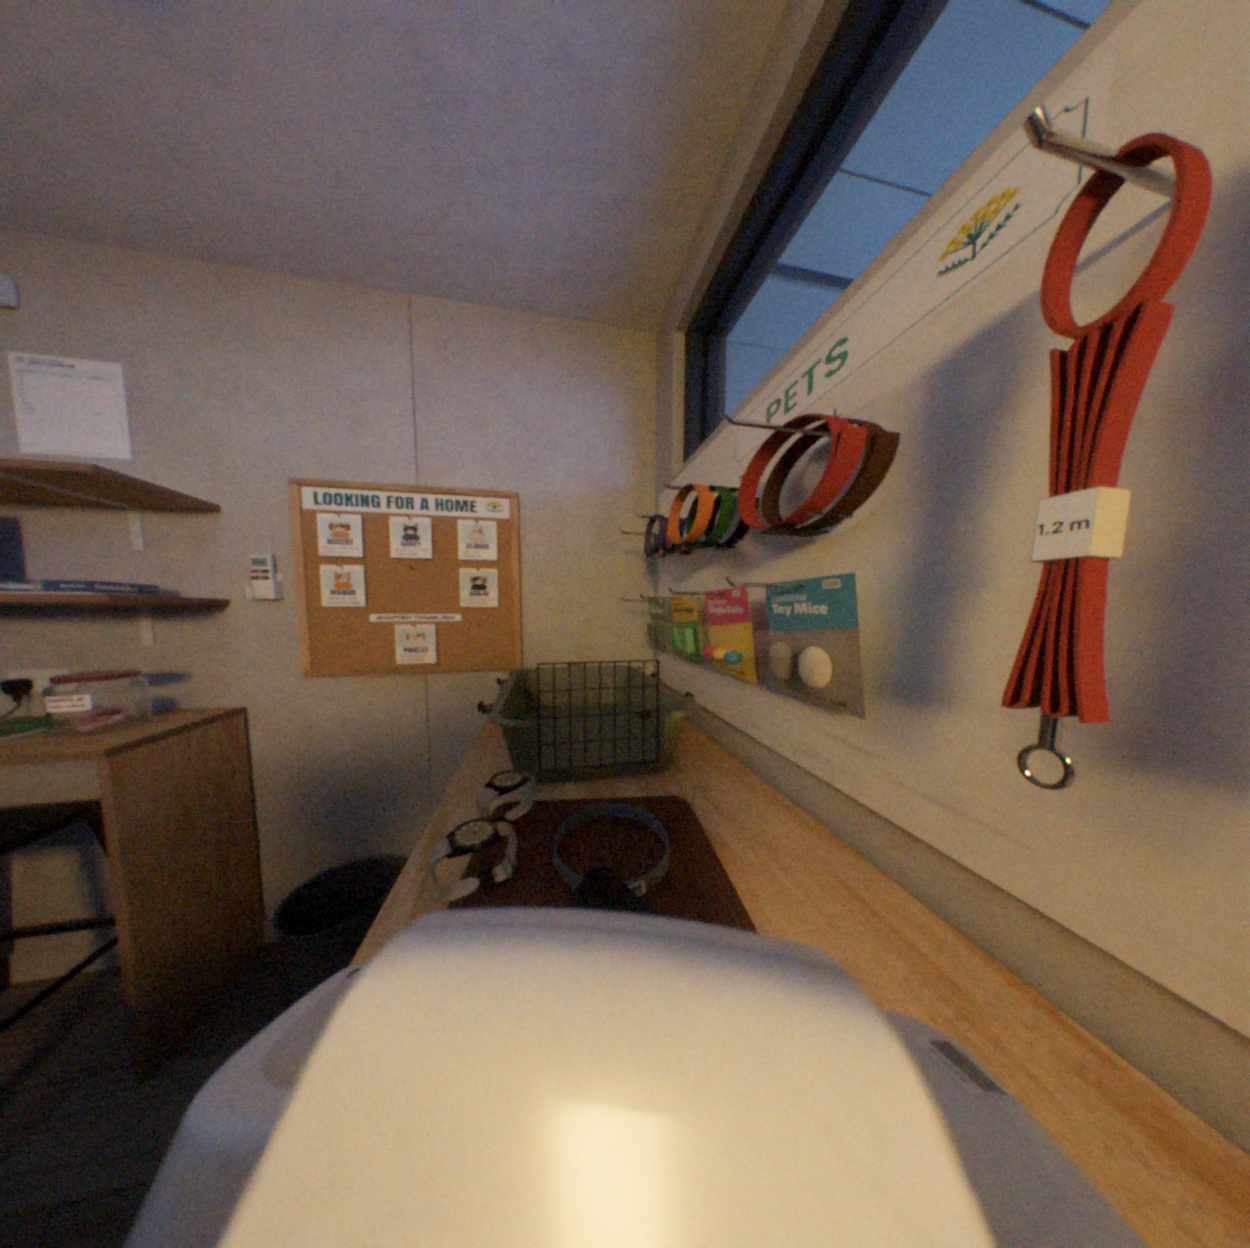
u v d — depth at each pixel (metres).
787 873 0.337
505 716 0.555
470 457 0.959
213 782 0.807
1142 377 0.160
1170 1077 0.191
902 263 0.306
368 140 0.609
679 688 0.842
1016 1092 0.184
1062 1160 0.070
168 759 0.712
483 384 0.951
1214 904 0.167
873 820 0.364
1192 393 0.171
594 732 0.725
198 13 0.479
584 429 1.011
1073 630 0.174
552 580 1.027
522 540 1.002
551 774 0.509
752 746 0.578
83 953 0.867
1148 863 0.186
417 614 0.953
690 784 0.512
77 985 0.841
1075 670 0.169
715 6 0.474
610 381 1.015
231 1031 0.749
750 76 0.537
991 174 0.245
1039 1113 0.176
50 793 0.839
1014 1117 0.077
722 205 0.644
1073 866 0.212
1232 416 0.161
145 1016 0.664
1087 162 0.159
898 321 0.311
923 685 0.295
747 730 0.557
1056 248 0.180
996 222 0.243
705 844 0.376
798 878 0.331
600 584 1.055
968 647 0.263
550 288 0.888
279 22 0.487
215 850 0.809
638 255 0.806
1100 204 0.174
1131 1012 0.204
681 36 0.499
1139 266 0.185
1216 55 0.164
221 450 0.851
